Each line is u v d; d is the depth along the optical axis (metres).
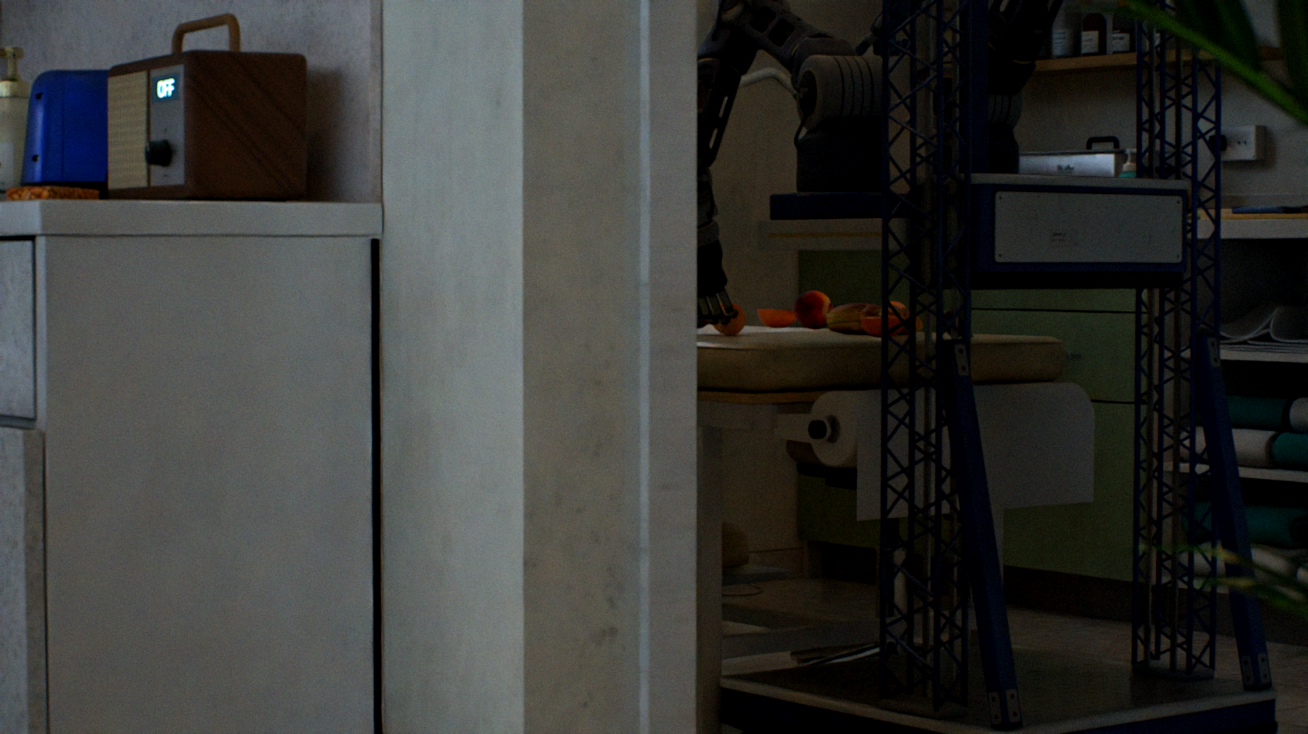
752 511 6.639
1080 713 3.647
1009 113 4.097
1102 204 3.752
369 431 2.254
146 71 2.263
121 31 2.626
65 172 2.405
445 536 2.187
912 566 3.720
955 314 3.602
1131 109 6.455
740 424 3.917
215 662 2.172
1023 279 3.672
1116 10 0.897
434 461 2.197
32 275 2.083
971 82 3.907
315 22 2.312
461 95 2.150
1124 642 5.580
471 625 2.159
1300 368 6.037
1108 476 5.850
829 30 6.735
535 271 2.092
